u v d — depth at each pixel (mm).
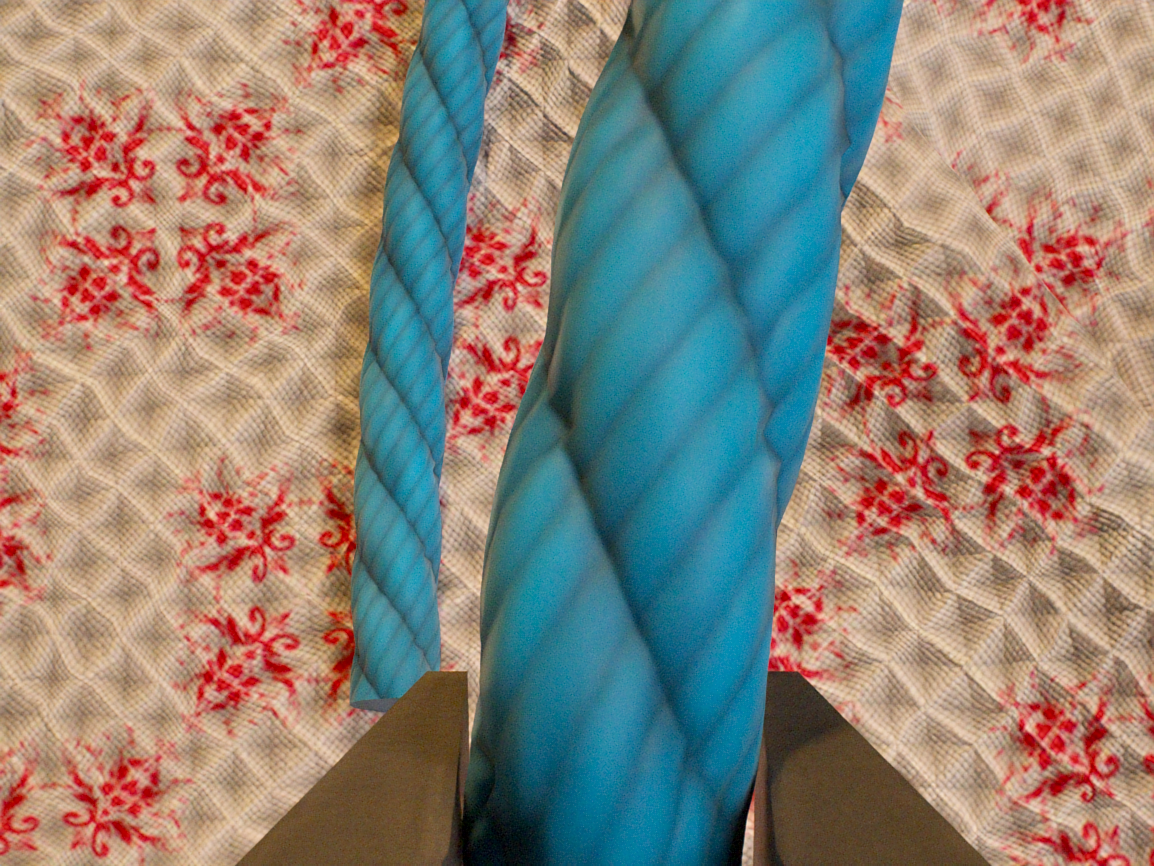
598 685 111
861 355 386
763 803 119
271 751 386
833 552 390
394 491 384
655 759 111
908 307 383
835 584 390
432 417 388
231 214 403
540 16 405
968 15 409
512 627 112
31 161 404
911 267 382
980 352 381
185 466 395
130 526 393
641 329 112
